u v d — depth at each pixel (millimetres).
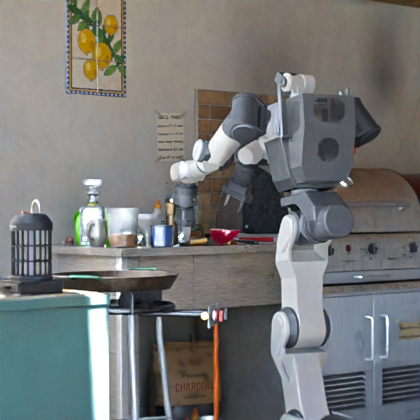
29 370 2960
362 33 5978
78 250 4415
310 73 5752
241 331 4920
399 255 5176
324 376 4880
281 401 4727
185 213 4452
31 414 2963
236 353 4946
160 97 5187
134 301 3894
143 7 5132
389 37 6102
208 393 4870
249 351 4880
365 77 5990
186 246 4419
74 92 4901
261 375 4822
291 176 3968
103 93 4991
